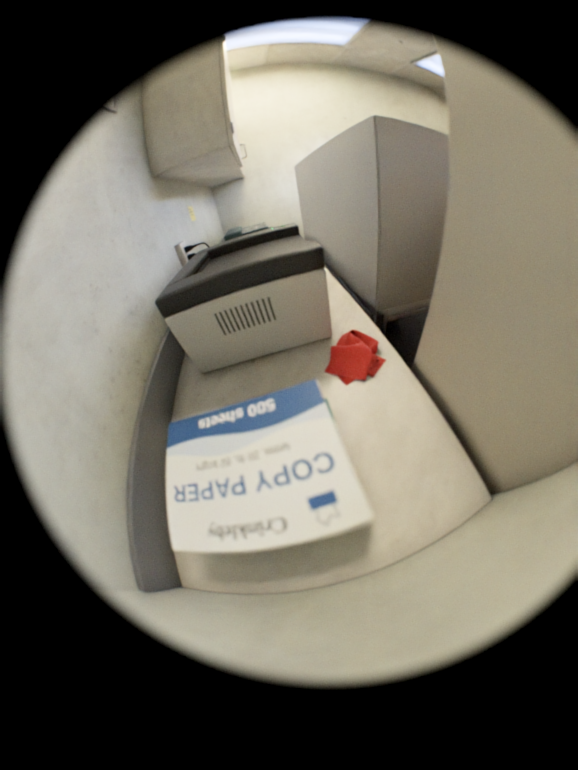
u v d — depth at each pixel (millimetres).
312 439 244
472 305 231
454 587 63
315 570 180
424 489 255
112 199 189
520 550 53
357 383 418
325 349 496
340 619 70
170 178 452
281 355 495
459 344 279
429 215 468
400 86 669
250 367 476
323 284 406
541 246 103
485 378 238
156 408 332
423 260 581
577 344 91
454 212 193
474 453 279
